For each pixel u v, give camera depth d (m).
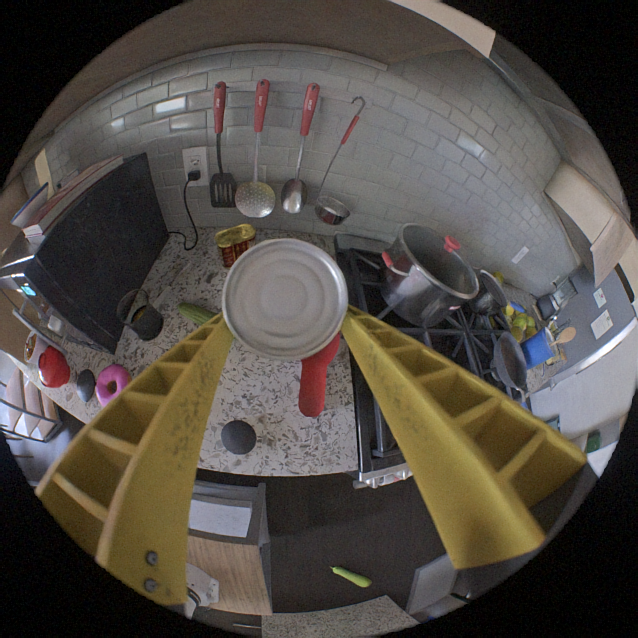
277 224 0.567
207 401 0.052
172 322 0.366
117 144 0.224
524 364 0.397
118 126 0.180
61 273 0.127
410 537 0.634
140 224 0.326
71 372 0.218
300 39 0.117
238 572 0.166
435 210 0.504
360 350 0.073
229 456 0.258
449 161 0.356
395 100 0.248
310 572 0.457
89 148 0.174
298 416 0.322
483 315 0.544
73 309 0.162
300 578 0.412
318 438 0.305
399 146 0.351
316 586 0.361
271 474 0.255
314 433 0.309
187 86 0.178
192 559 0.153
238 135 0.325
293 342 0.082
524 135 0.177
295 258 0.088
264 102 0.232
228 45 0.113
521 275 0.731
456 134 0.282
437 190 0.444
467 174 0.374
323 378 0.354
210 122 0.280
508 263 0.666
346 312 0.089
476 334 0.485
